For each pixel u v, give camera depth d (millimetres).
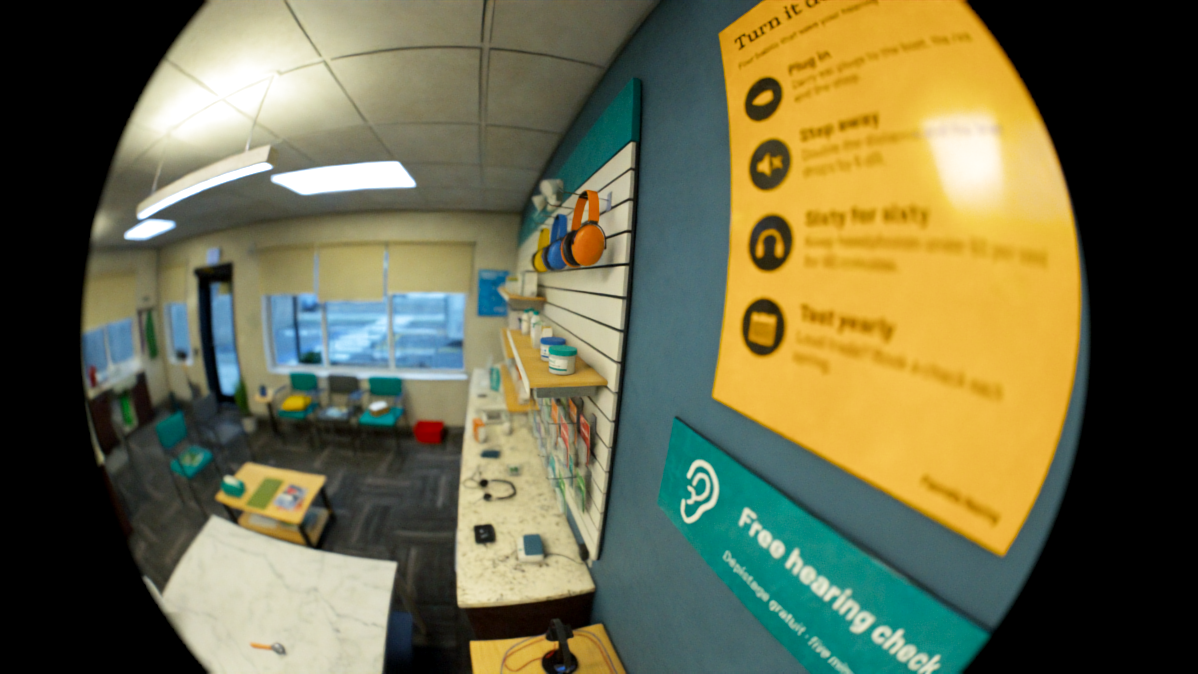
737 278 372
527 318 1314
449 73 792
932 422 129
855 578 156
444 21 511
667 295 559
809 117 224
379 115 983
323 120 860
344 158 1352
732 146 353
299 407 2383
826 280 244
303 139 953
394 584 863
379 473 2445
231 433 1518
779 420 299
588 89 960
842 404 223
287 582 555
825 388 244
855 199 198
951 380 116
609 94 815
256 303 2388
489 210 3199
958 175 86
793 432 278
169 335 1622
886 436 171
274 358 2690
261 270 2332
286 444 2332
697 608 384
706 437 439
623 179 680
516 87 943
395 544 1660
